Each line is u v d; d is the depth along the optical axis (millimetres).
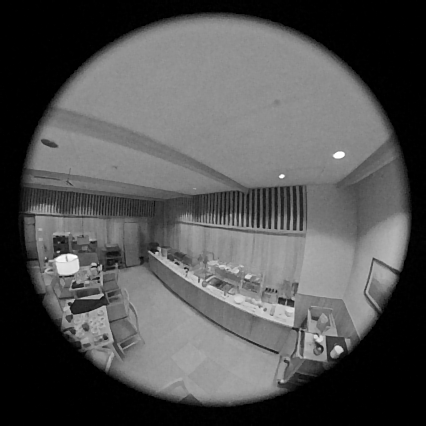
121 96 304
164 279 3021
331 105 274
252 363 854
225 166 1223
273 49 148
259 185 1923
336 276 1134
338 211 1248
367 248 726
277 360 813
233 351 1116
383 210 506
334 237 1260
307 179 1316
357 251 938
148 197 3804
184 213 3508
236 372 734
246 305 1498
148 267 3992
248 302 1577
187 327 1618
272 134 618
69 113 233
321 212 1430
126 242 3677
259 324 1233
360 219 951
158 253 3491
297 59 154
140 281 2944
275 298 1444
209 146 836
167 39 126
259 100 385
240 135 677
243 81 300
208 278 2409
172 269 2694
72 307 701
